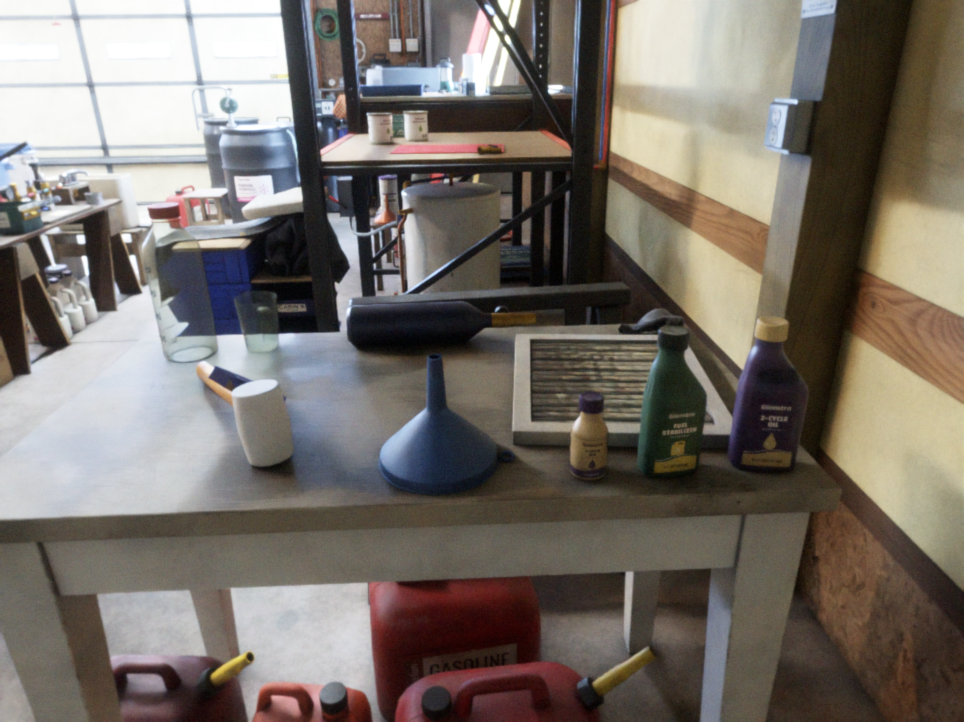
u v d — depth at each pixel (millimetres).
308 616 1689
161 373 1126
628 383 1026
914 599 1299
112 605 1734
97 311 3925
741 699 950
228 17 6574
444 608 1331
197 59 6705
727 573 889
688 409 779
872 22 1265
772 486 796
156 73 6742
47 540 768
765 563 855
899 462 1333
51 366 3190
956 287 1166
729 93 2091
